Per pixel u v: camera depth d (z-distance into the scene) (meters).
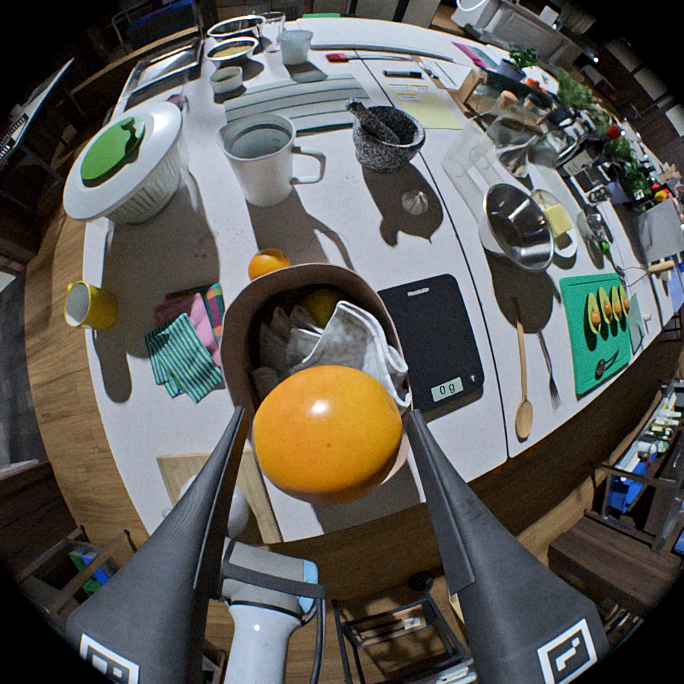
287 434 0.096
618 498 1.076
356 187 0.483
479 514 0.066
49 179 0.977
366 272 0.474
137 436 0.401
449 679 0.432
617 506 1.065
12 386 0.875
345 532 1.152
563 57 1.508
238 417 0.103
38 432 0.909
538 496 1.310
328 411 0.097
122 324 0.410
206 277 0.438
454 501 0.072
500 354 0.500
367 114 0.362
